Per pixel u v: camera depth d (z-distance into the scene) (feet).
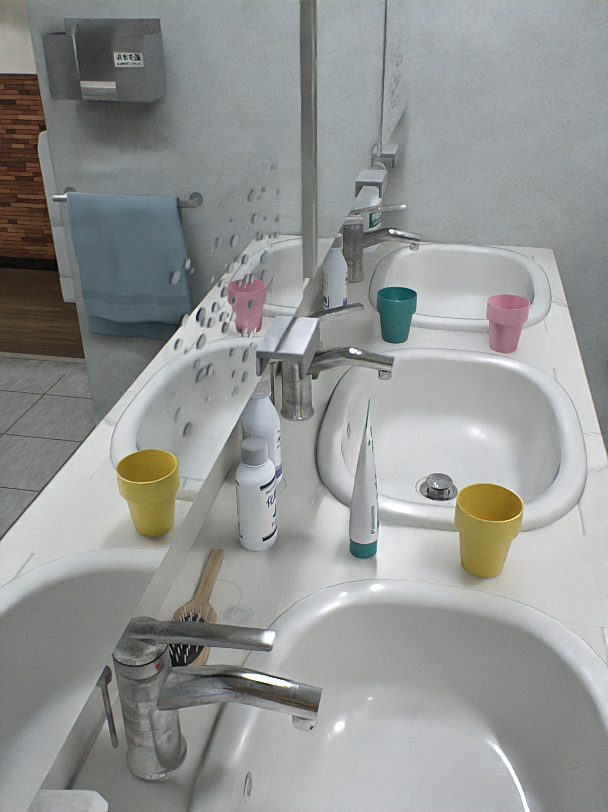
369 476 2.798
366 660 2.828
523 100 5.889
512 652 2.683
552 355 4.568
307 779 2.586
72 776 2.160
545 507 3.195
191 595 2.833
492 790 2.564
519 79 5.825
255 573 2.934
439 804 2.531
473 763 2.648
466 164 6.193
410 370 4.514
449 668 2.802
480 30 5.717
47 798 1.489
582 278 6.457
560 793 2.479
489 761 2.649
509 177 6.178
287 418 3.930
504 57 5.773
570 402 3.969
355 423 4.183
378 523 2.961
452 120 6.053
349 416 4.019
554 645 2.550
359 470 2.802
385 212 6.504
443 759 2.665
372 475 2.814
